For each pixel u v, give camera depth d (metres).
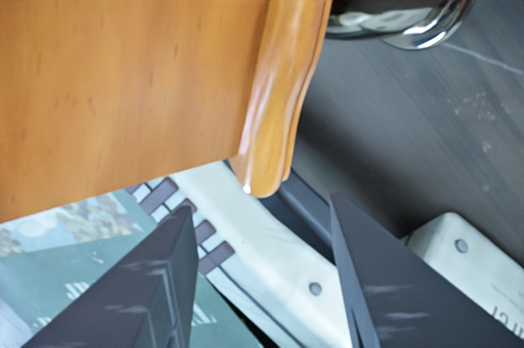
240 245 0.380
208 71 0.258
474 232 0.427
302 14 0.243
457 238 0.421
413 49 0.309
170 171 0.284
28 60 0.227
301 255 0.390
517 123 0.385
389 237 0.152
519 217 0.417
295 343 0.395
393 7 0.279
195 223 0.384
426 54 0.380
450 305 0.134
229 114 0.275
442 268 0.411
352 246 0.150
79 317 0.140
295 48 0.251
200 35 0.246
